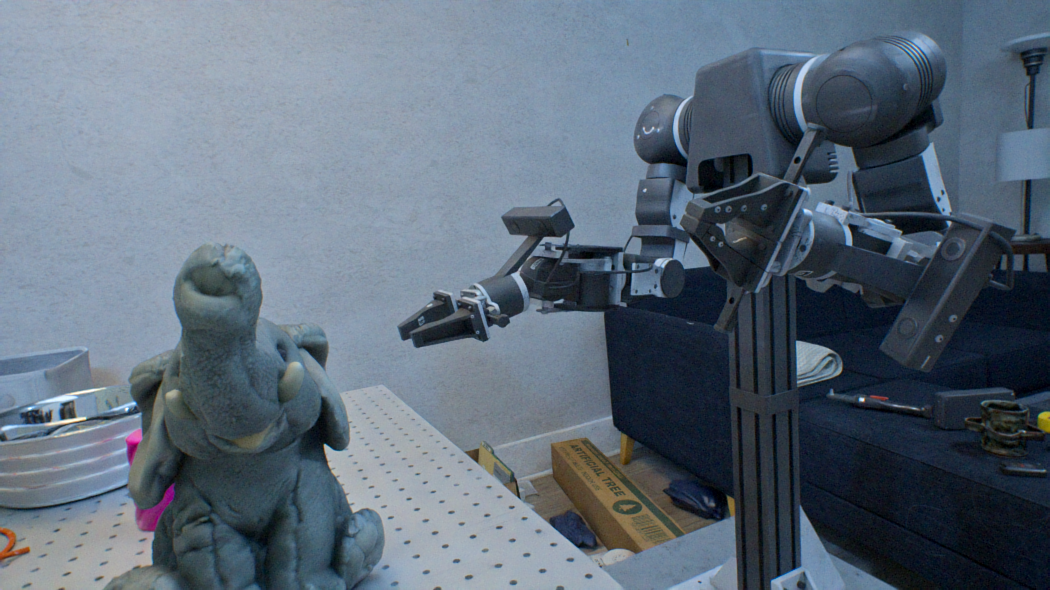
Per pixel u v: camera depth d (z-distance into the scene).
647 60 2.526
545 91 2.311
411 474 0.640
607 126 2.456
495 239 2.257
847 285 0.592
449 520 0.535
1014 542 1.200
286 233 1.913
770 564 0.786
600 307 0.785
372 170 2.025
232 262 0.302
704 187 0.821
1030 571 1.181
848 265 0.471
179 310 0.301
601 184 2.463
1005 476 1.253
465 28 2.142
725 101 0.724
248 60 1.829
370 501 0.584
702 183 0.822
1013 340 2.341
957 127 3.627
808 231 0.451
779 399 0.770
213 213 1.814
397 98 2.047
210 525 0.386
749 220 0.457
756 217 0.440
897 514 1.429
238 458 0.395
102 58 1.664
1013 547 1.203
